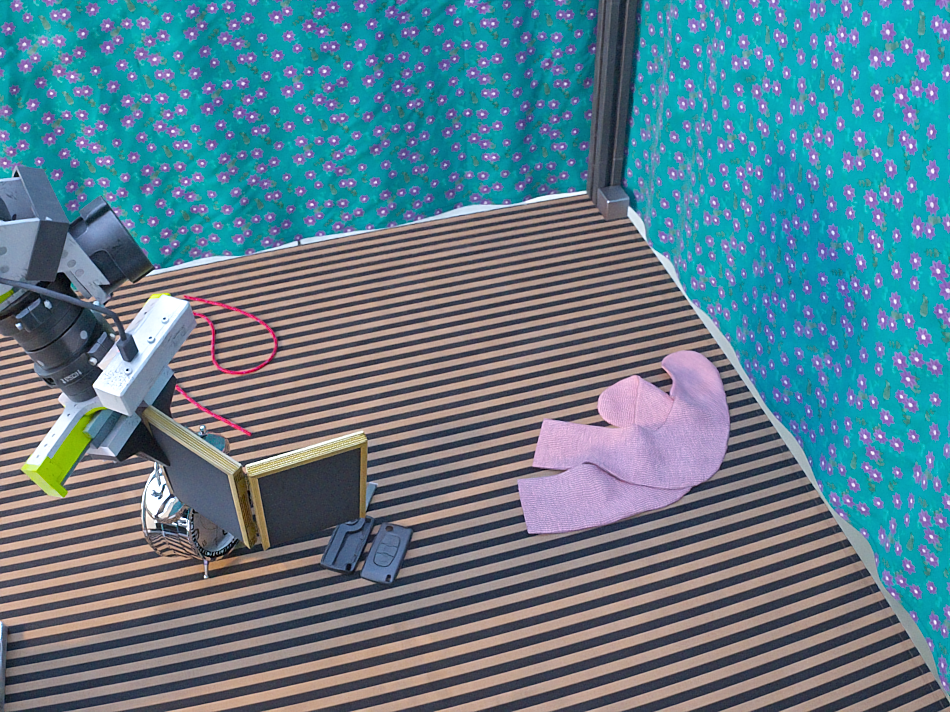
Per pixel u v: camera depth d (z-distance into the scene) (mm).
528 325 1122
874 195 738
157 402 658
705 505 911
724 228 1034
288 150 1160
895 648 776
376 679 773
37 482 582
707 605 823
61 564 859
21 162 1036
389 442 982
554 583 846
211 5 986
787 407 972
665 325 1119
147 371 557
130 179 1111
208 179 1144
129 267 579
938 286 673
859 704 737
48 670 769
